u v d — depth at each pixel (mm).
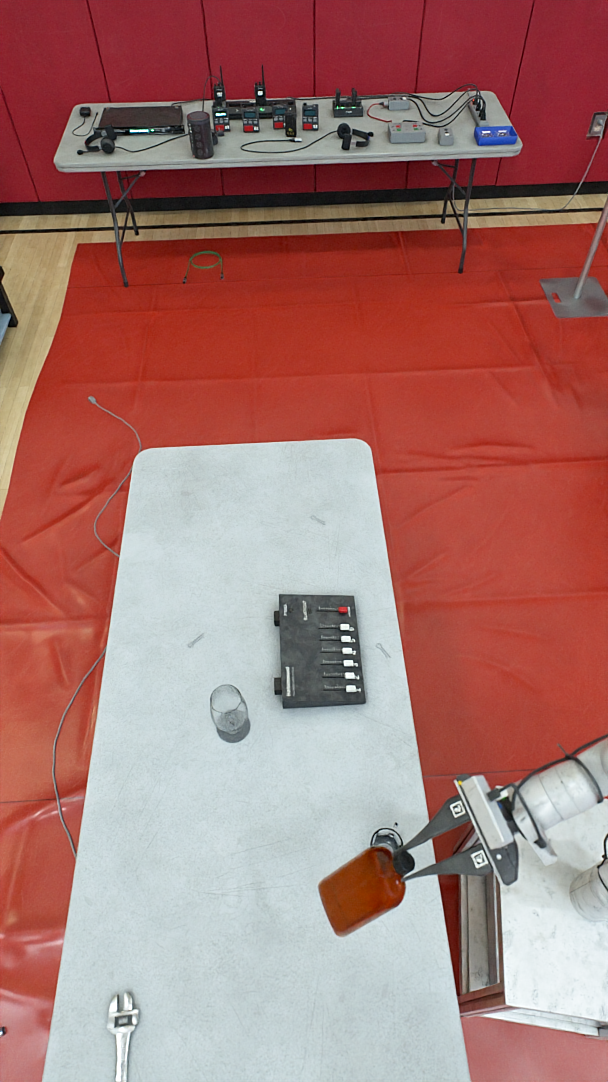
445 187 4564
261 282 4034
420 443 3188
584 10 3798
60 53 3801
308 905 1348
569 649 2516
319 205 4608
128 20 3700
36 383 3478
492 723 2342
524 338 3679
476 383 3451
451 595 2666
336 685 1602
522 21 3816
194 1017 1238
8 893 2026
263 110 3673
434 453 3147
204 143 3344
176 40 3781
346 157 3440
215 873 1385
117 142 3530
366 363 3556
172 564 1866
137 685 1644
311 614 1715
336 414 3315
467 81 4028
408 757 1531
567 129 4278
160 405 3366
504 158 4392
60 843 2110
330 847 1415
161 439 3217
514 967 1350
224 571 1850
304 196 4554
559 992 1325
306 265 4145
